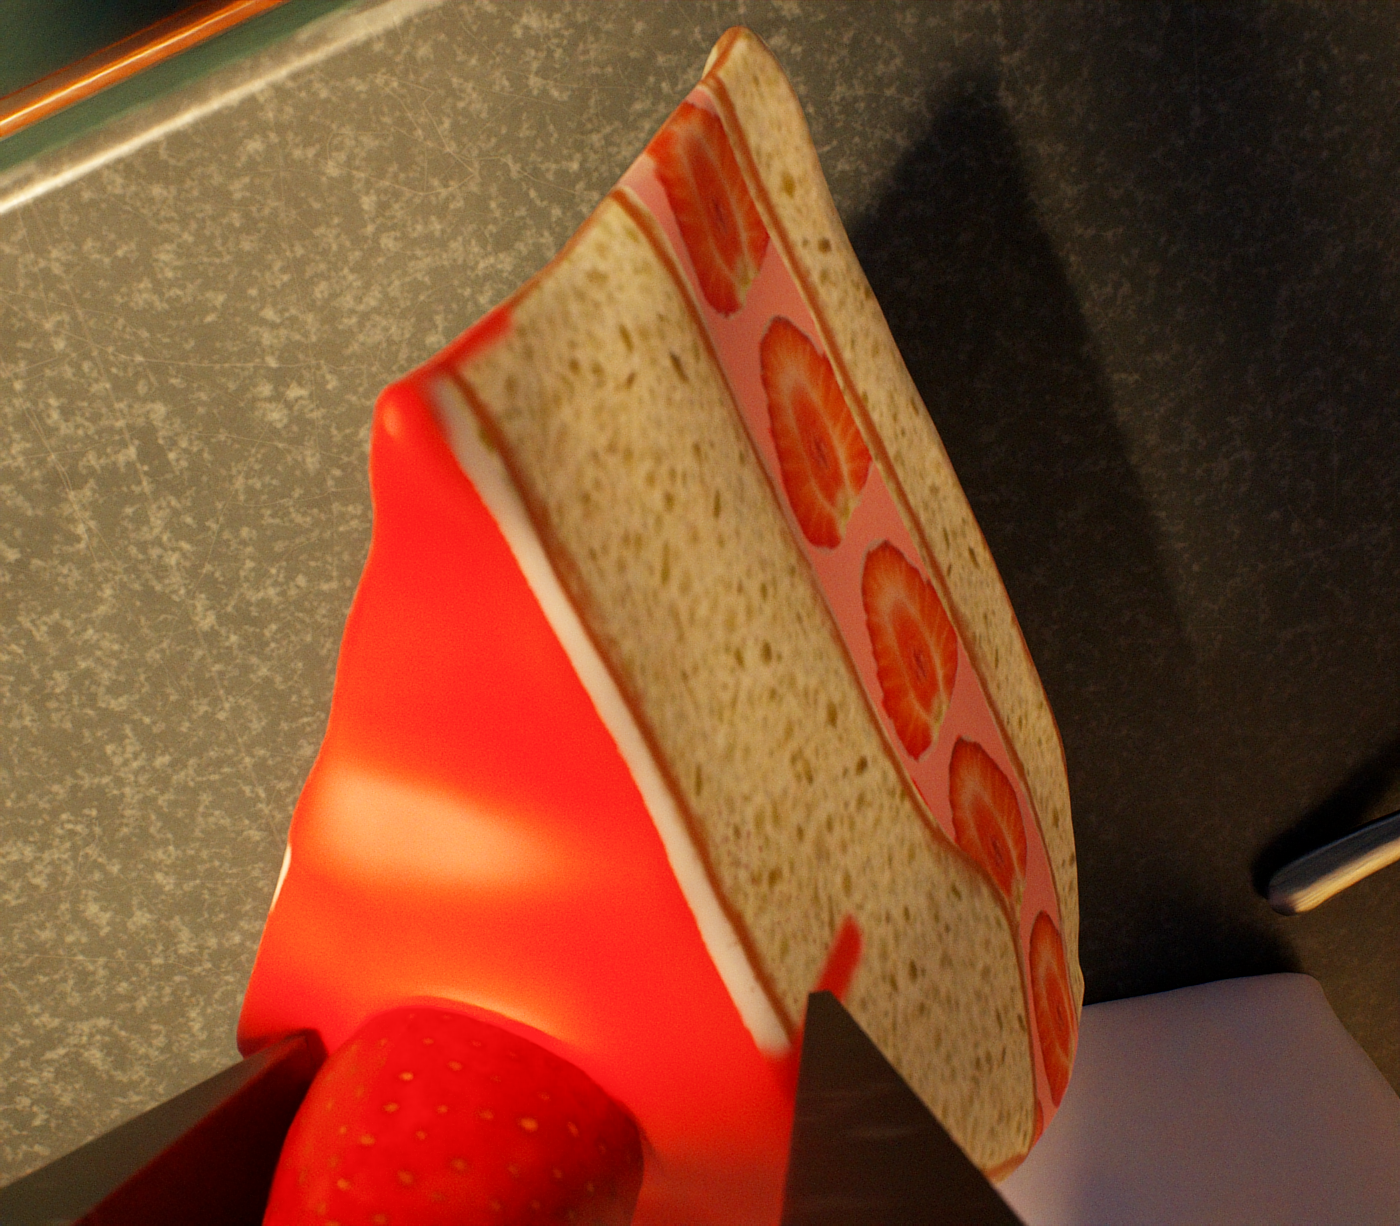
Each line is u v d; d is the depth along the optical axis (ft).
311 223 0.663
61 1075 0.797
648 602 0.397
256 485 0.701
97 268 0.654
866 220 0.705
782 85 0.485
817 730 0.455
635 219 0.415
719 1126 0.427
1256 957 0.911
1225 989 0.893
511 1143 0.397
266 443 0.695
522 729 0.383
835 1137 0.342
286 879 0.439
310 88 0.643
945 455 0.547
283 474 0.701
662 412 0.409
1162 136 0.715
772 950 0.420
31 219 0.643
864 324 0.508
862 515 0.496
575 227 0.683
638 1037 0.420
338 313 0.679
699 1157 0.438
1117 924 0.883
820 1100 0.360
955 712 0.529
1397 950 0.928
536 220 0.679
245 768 0.752
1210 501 0.791
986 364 0.742
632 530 0.395
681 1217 0.473
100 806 0.746
